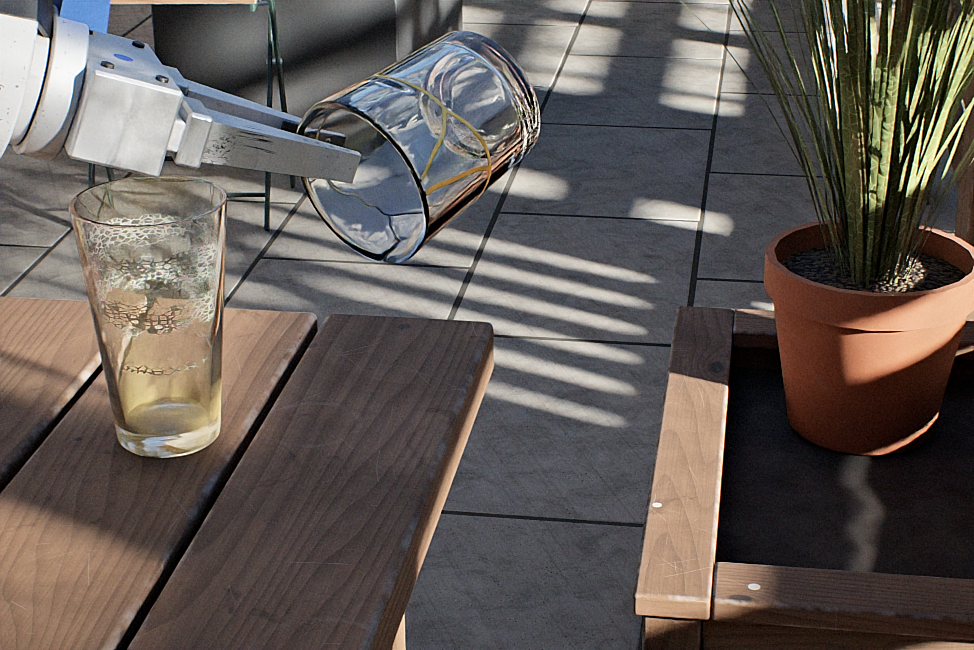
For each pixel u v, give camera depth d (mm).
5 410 1124
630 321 3127
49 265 3394
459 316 3156
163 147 818
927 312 1612
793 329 1675
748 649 1410
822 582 1402
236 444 1084
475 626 2257
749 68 4603
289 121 895
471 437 2730
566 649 2208
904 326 1612
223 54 4087
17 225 3594
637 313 3159
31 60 786
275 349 1205
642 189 3758
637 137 4084
